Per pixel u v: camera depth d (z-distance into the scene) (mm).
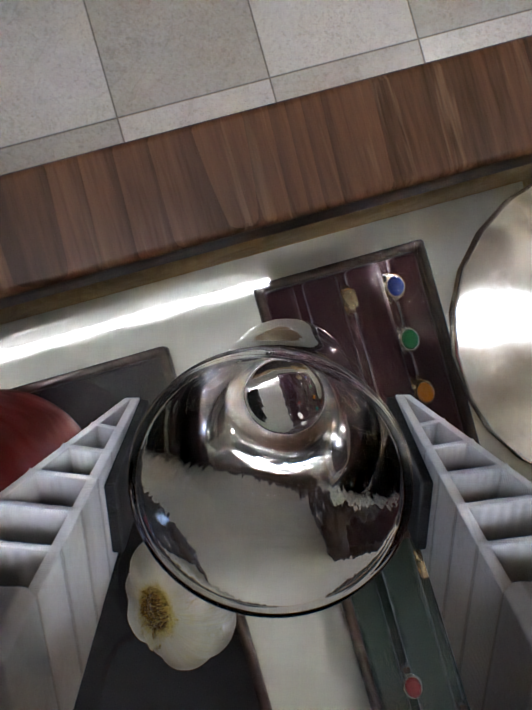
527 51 264
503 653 69
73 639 85
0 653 61
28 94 1154
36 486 101
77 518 88
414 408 126
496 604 74
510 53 264
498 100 263
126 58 1163
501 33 1199
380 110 261
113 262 256
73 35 1158
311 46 1181
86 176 255
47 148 1157
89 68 1160
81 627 89
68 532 84
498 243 256
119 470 106
